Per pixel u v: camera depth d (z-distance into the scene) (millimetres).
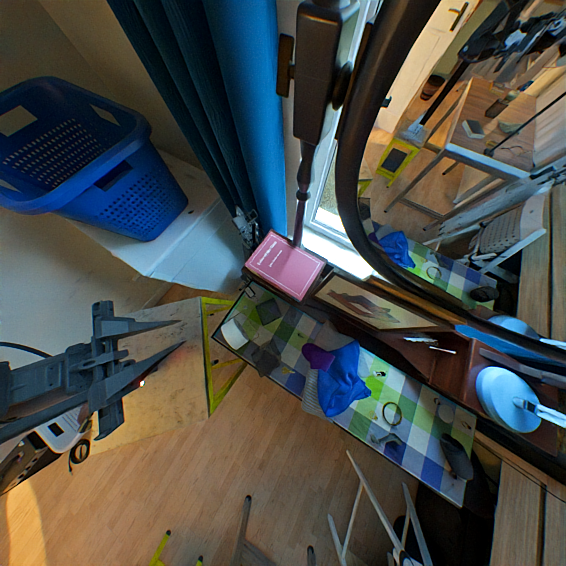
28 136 427
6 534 833
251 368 1151
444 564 803
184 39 196
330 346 492
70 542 837
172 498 914
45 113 434
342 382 465
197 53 210
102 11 324
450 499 400
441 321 282
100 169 312
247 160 334
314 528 895
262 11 179
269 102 262
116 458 962
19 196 309
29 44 399
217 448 998
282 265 367
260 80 227
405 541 827
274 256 374
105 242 537
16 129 443
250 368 1151
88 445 972
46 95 421
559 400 466
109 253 817
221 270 934
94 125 494
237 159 371
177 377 478
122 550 837
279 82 124
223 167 415
